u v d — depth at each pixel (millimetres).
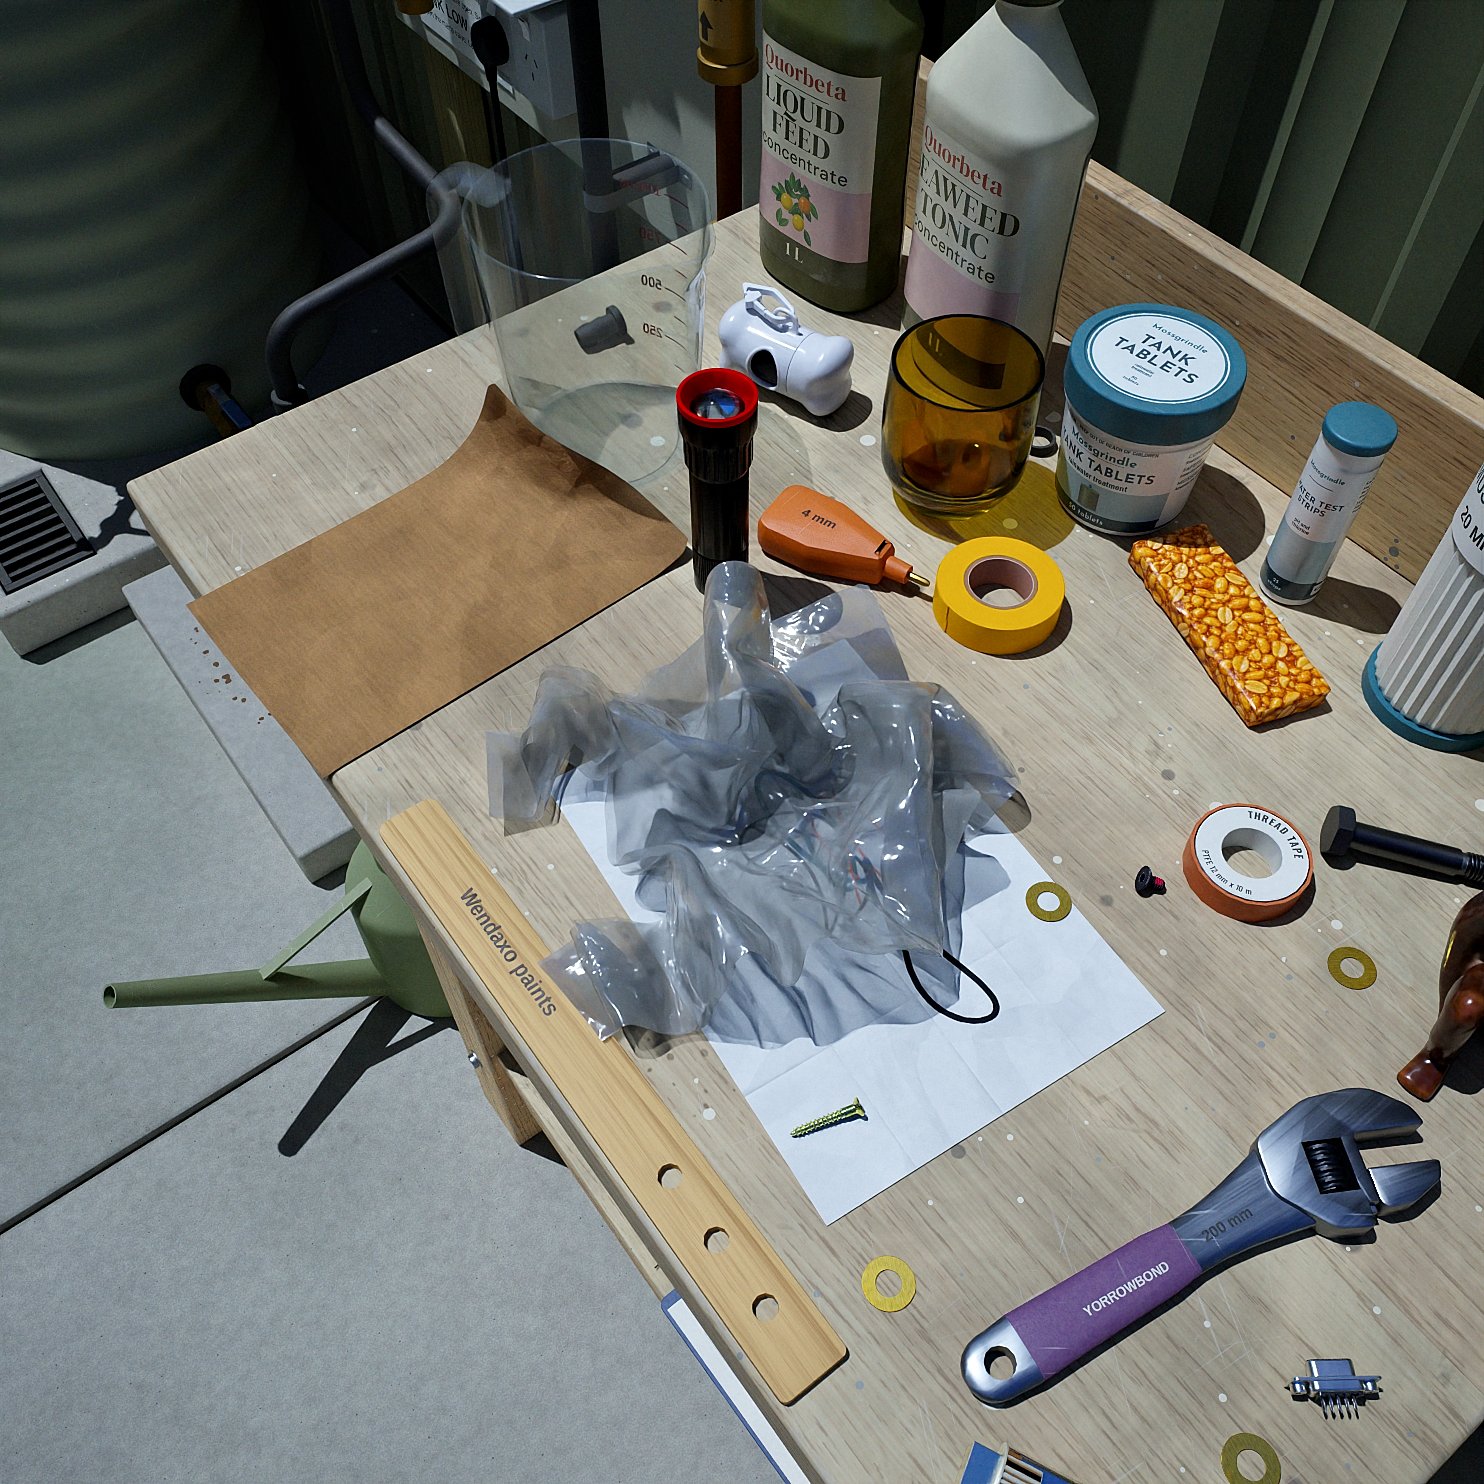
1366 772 643
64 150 1590
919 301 779
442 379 814
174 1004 1277
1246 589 692
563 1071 555
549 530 738
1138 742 655
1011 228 696
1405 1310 503
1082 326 693
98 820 1660
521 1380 1288
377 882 1354
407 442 782
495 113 1315
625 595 712
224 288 1823
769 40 754
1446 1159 535
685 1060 562
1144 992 577
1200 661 681
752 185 1141
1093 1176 532
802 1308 501
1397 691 649
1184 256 728
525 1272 1346
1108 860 616
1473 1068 557
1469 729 642
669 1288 1126
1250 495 752
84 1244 1364
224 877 1612
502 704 670
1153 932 595
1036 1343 487
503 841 624
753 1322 498
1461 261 741
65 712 1757
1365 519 717
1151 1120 545
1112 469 694
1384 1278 509
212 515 748
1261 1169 523
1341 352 678
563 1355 1301
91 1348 1307
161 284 1758
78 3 1495
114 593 1830
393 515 745
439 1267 1349
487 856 619
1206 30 798
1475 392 799
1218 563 703
